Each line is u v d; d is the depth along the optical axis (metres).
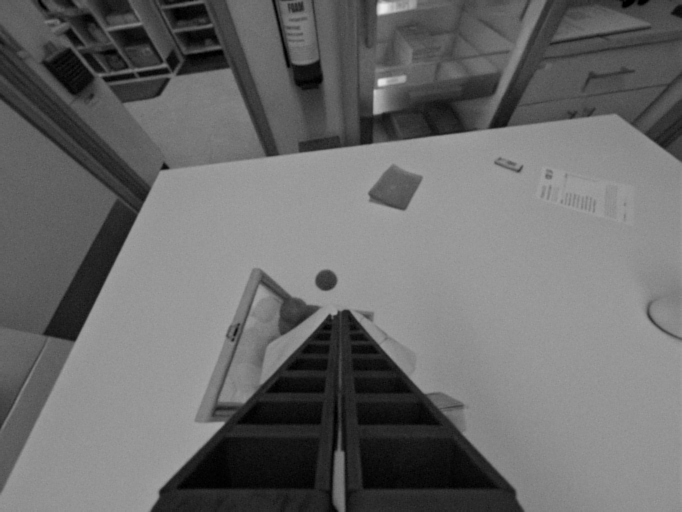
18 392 0.585
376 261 0.552
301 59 1.055
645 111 1.107
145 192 1.754
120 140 1.646
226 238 0.624
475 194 0.639
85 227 1.353
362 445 0.053
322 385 0.076
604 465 0.344
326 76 1.262
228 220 0.657
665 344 0.419
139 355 0.479
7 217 1.039
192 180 0.762
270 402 0.064
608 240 0.535
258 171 0.761
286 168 0.758
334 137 1.494
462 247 0.555
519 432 0.371
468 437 0.372
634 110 1.096
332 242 0.591
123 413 0.426
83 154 1.390
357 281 0.529
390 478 0.054
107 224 1.484
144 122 2.630
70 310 1.221
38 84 1.171
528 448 0.360
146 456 0.390
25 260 1.077
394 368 0.080
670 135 1.053
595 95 1.013
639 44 0.869
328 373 0.076
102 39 2.969
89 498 0.368
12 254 1.038
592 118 0.774
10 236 1.040
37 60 1.217
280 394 0.066
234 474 0.054
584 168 0.659
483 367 0.421
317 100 1.356
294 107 1.372
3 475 0.542
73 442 0.409
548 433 0.367
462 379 0.414
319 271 0.550
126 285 0.570
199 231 0.644
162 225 0.666
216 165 0.795
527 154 0.707
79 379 0.463
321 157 0.774
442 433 0.054
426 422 0.062
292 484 0.054
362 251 0.570
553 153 0.701
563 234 0.553
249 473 0.054
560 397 0.390
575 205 0.594
